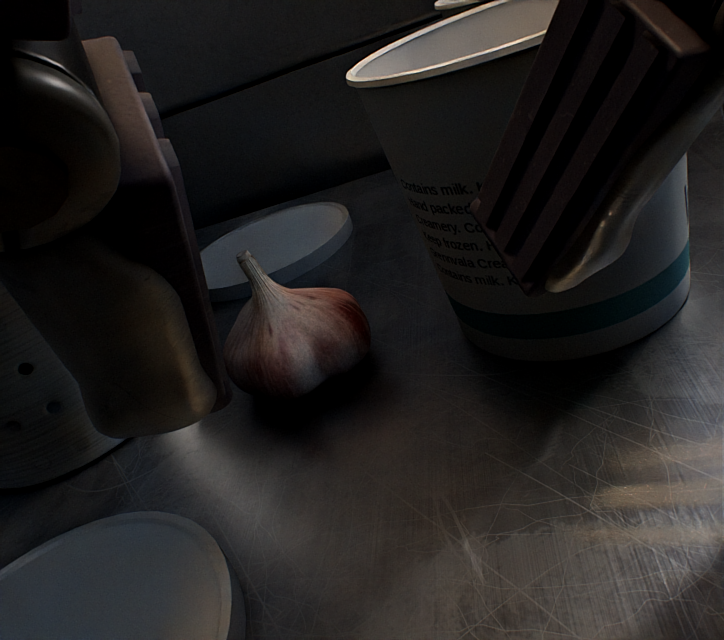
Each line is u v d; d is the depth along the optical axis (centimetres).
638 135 5.7
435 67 16.0
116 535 19.4
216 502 20.3
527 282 7.8
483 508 16.5
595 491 15.8
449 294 22.4
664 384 18.1
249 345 23.0
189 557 17.5
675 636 12.3
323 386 24.0
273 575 17.0
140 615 16.3
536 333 20.2
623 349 20.0
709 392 17.3
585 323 19.5
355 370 24.2
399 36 44.0
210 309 5.5
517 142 7.2
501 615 13.8
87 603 17.3
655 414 17.3
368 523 17.4
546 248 7.3
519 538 15.4
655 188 6.9
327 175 49.3
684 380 18.0
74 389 23.7
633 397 18.1
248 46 45.2
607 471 16.2
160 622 15.9
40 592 18.4
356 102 46.5
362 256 33.4
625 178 6.2
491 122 16.4
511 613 13.8
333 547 17.1
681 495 14.9
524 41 15.0
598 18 5.7
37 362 22.8
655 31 5.2
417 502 17.4
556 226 7.0
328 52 45.0
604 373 19.3
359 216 38.9
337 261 34.0
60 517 22.5
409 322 25.9
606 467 16.3
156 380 5.5
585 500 15.6
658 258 19.1
